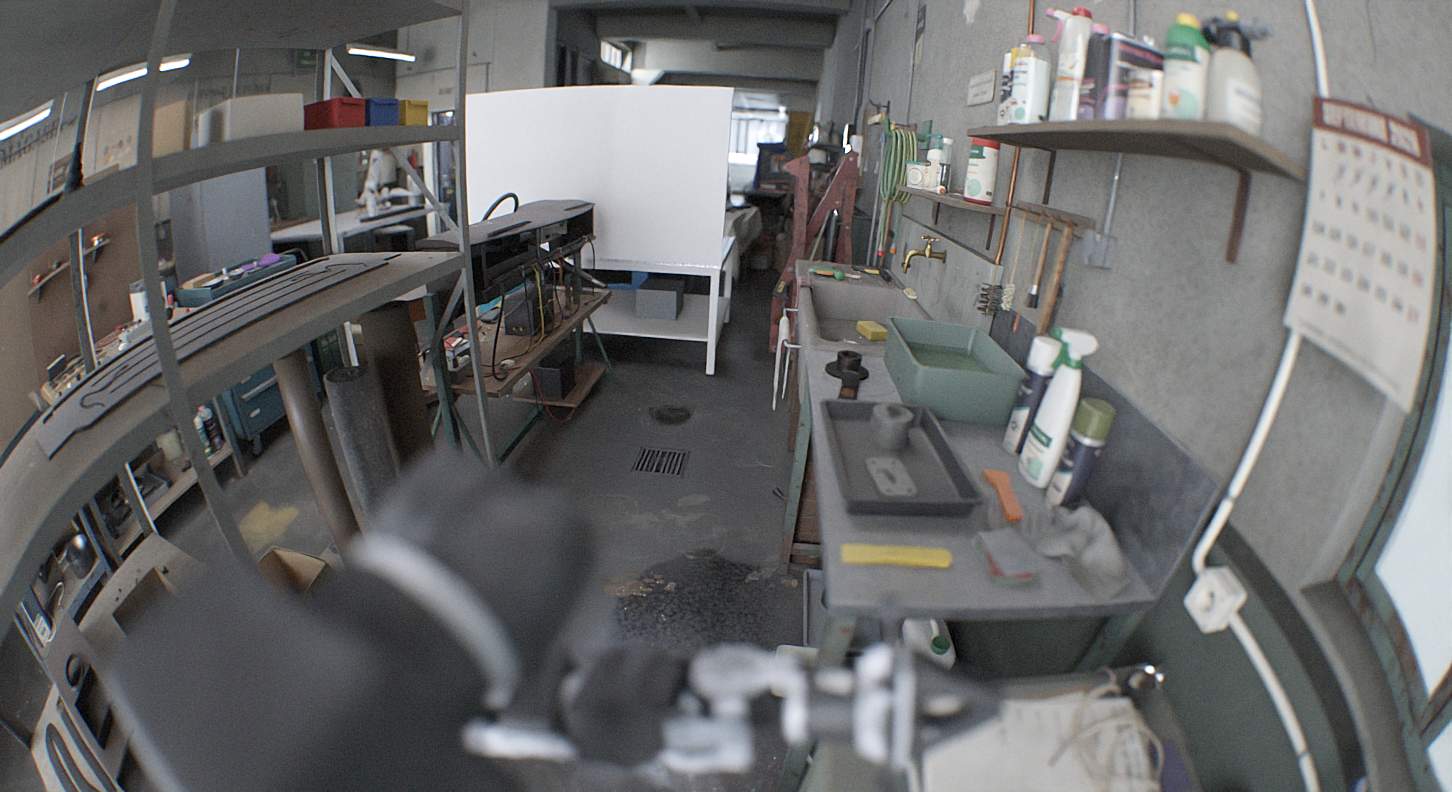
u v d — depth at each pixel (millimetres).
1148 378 753
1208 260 598
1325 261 329
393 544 213
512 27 5411
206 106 2795
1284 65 339
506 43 5507
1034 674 965
